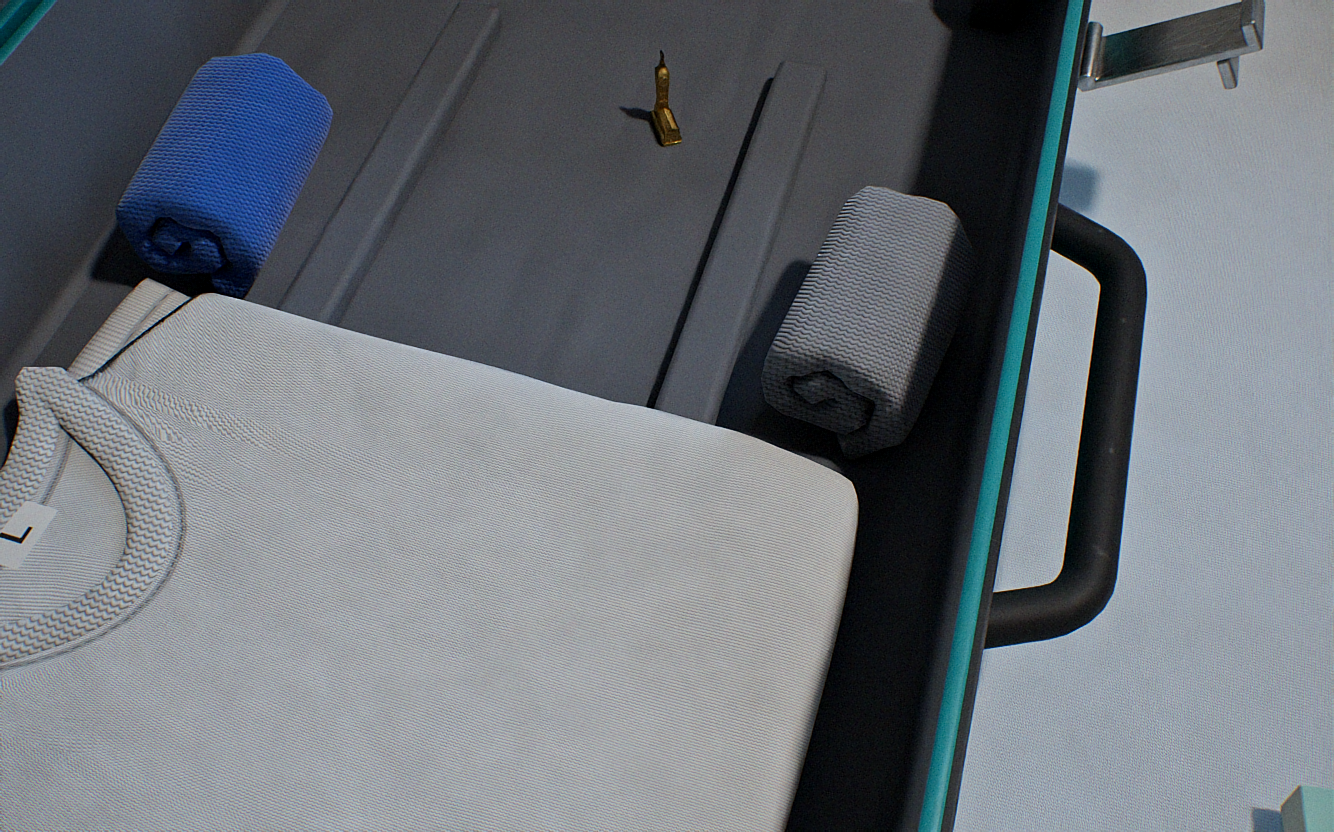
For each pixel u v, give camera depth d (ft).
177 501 1.556
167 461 1.587
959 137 2.003
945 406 1.717
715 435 1.561
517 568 1.491
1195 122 2.114
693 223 1.905
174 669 1.426
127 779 1.345
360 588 1.482
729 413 1.713
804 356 1.557
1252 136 2.096
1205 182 2.038
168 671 1.425
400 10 2.183
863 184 1.948
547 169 1.970
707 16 2.170
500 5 2.189
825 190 1.941
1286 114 2.126
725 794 1.336
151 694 1.407
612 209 1.922
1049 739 1.526
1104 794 1.489
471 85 2.077
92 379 1.656
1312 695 1.555
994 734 1.529
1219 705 1.549
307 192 1.945
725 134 2.010
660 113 1.999
